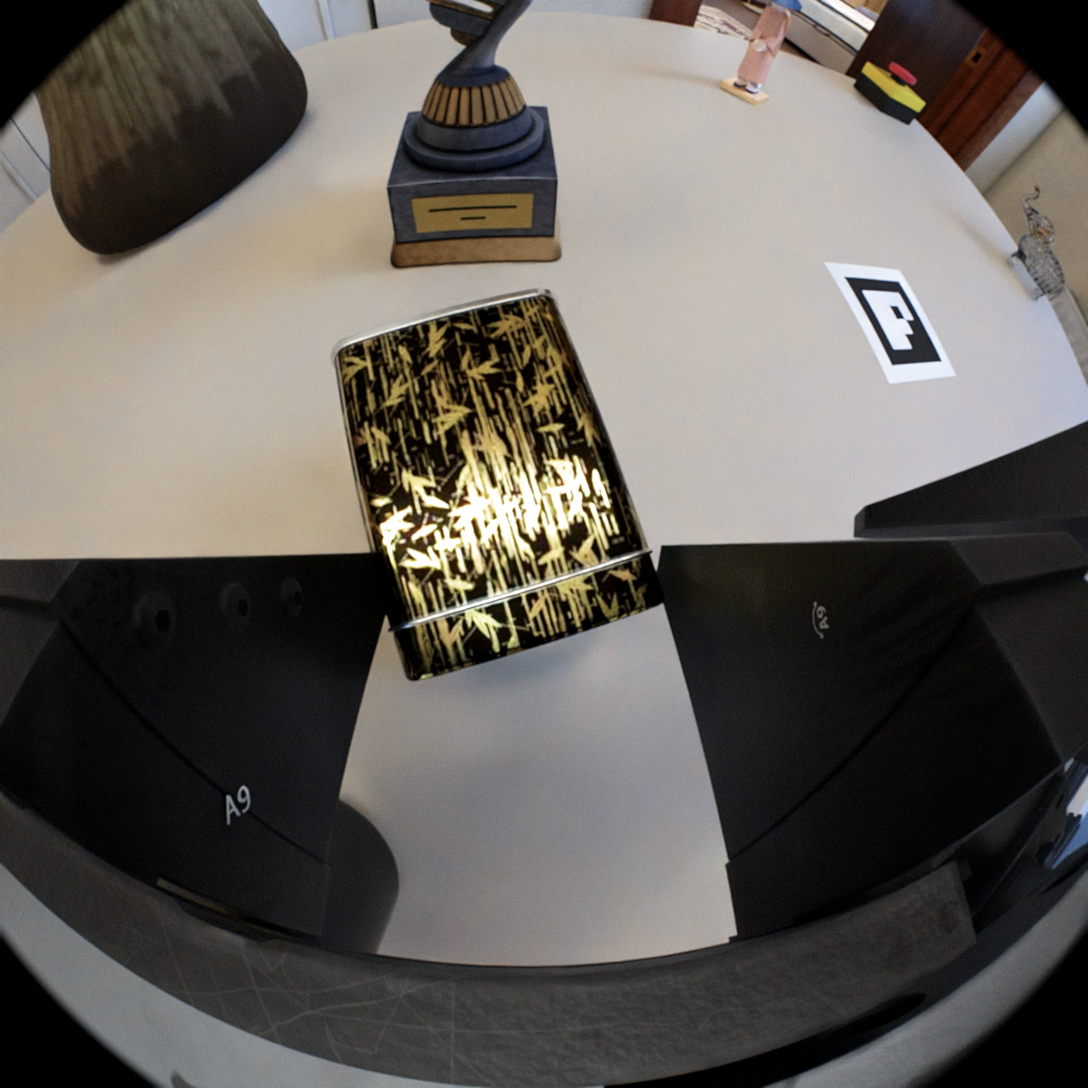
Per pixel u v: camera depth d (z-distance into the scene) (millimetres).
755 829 54
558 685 164
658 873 152
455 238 180
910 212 246
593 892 149
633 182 212
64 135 77
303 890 52
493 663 164
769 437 188
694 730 164
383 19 326
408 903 143
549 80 234
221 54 108
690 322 196
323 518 168
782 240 214
